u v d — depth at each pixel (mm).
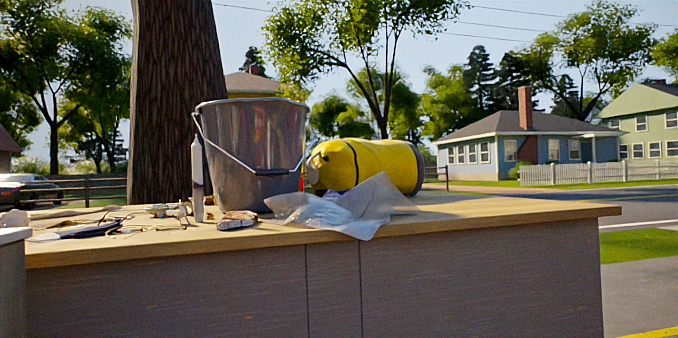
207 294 602
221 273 608
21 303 457
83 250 527
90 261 530
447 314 726
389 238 693
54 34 35412
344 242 669
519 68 48381
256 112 876
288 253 640
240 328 616
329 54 19510
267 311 629
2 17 32355
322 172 1155
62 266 546
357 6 21260
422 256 712
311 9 18871
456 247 734
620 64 46780
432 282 718
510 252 770
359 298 675
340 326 664
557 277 804
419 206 959
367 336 679
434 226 687
